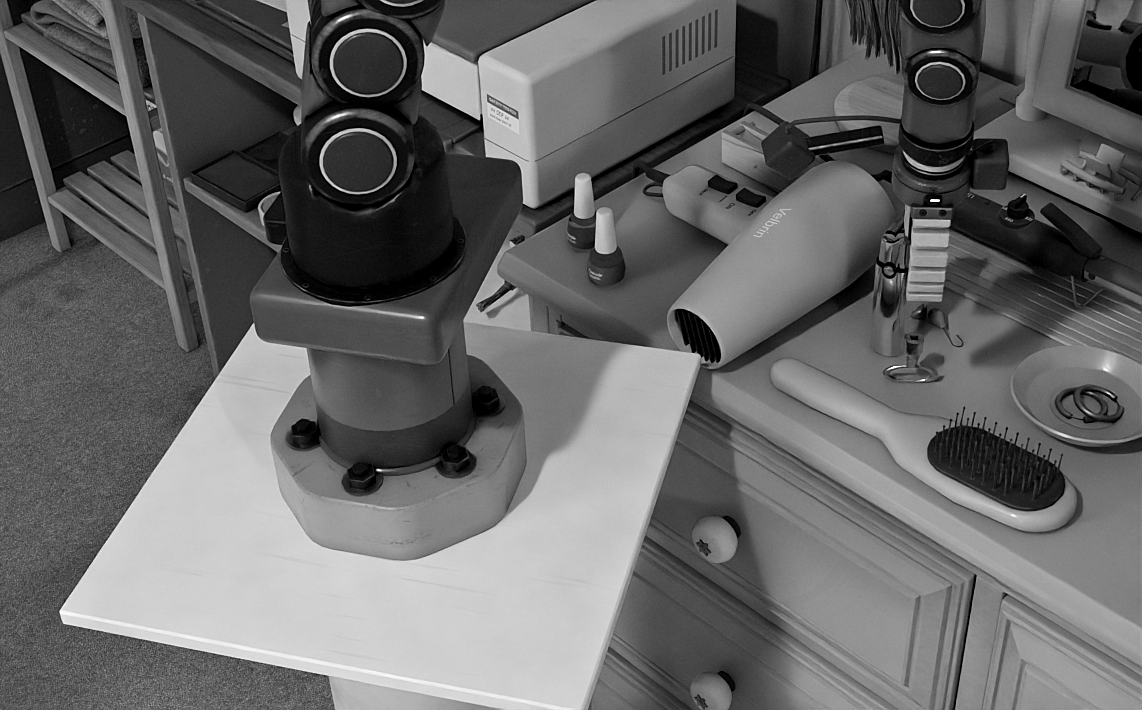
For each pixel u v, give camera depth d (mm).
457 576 1045
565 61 1513
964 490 1101
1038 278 1307
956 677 1197
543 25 1569
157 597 1040
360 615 1022
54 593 2149
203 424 1171
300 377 1209
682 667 1448
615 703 1573
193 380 2488
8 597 2146
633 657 1523
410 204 947
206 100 2134
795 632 1326
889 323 1221
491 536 1072
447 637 1005
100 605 1036
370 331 971
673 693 1517
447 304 974
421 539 1049
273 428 1096
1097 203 1356
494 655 993
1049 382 1195
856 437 1171
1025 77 1434
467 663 988
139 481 2314
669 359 1210
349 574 1050
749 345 1223
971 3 916
